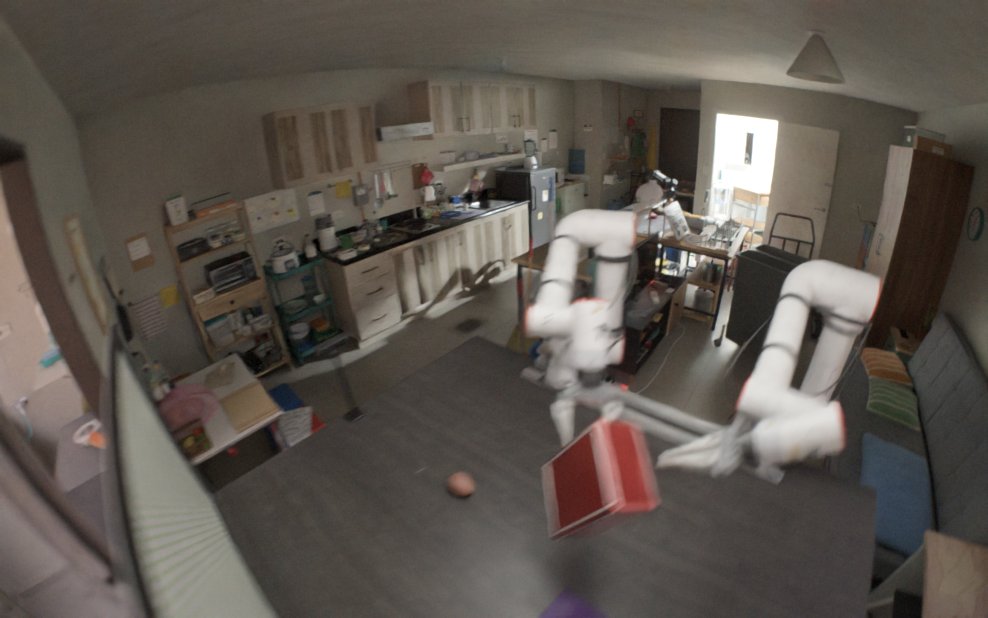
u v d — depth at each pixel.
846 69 1.950
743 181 5.951
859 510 0.800
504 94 4.199
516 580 0.820
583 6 1.632
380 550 0.895
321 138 2.794
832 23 1.155
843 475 1.367
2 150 0.403
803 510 0.862
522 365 1.626
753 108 4.037
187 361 2.639
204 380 1.837
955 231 1.736
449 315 3.961
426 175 4.085
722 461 0.564
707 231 3.701
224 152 2.474
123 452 0.375
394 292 3.522
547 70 4.404
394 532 0.948
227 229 2.549
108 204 1.877
